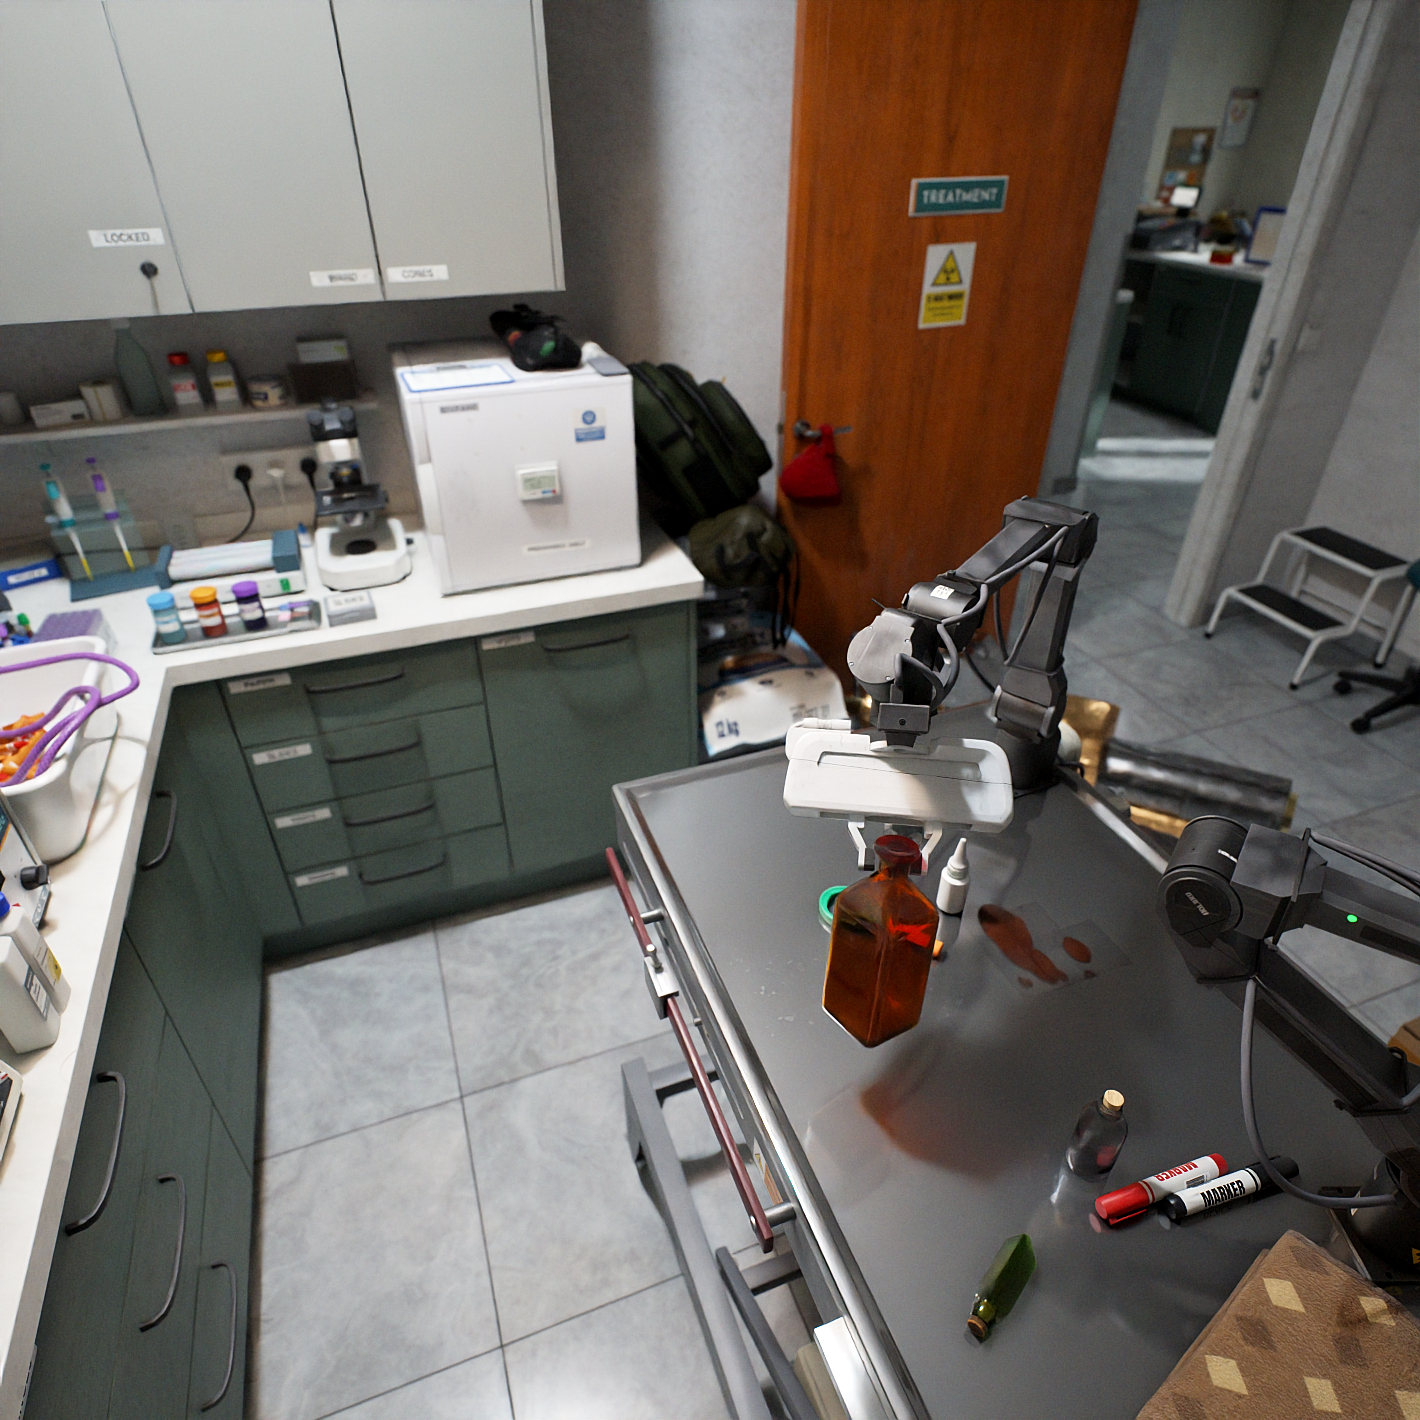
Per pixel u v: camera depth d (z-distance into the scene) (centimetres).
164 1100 131.3
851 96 209.0
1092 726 232.0
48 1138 93.8
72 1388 91.0
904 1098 89.2
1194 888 70.1
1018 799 127.1
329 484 203.1
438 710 199.6
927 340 249.7
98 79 145.5
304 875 208.7
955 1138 85.8
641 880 122.1
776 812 124.7
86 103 146.5
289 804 197.8
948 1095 89.5
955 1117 87.5
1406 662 335.1
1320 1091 89.9
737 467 218.4
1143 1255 77.2
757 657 246.1
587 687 209.3
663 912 110.5
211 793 190.0
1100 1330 72.5
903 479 270.5
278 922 212.9
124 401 196.4
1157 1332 72.4
